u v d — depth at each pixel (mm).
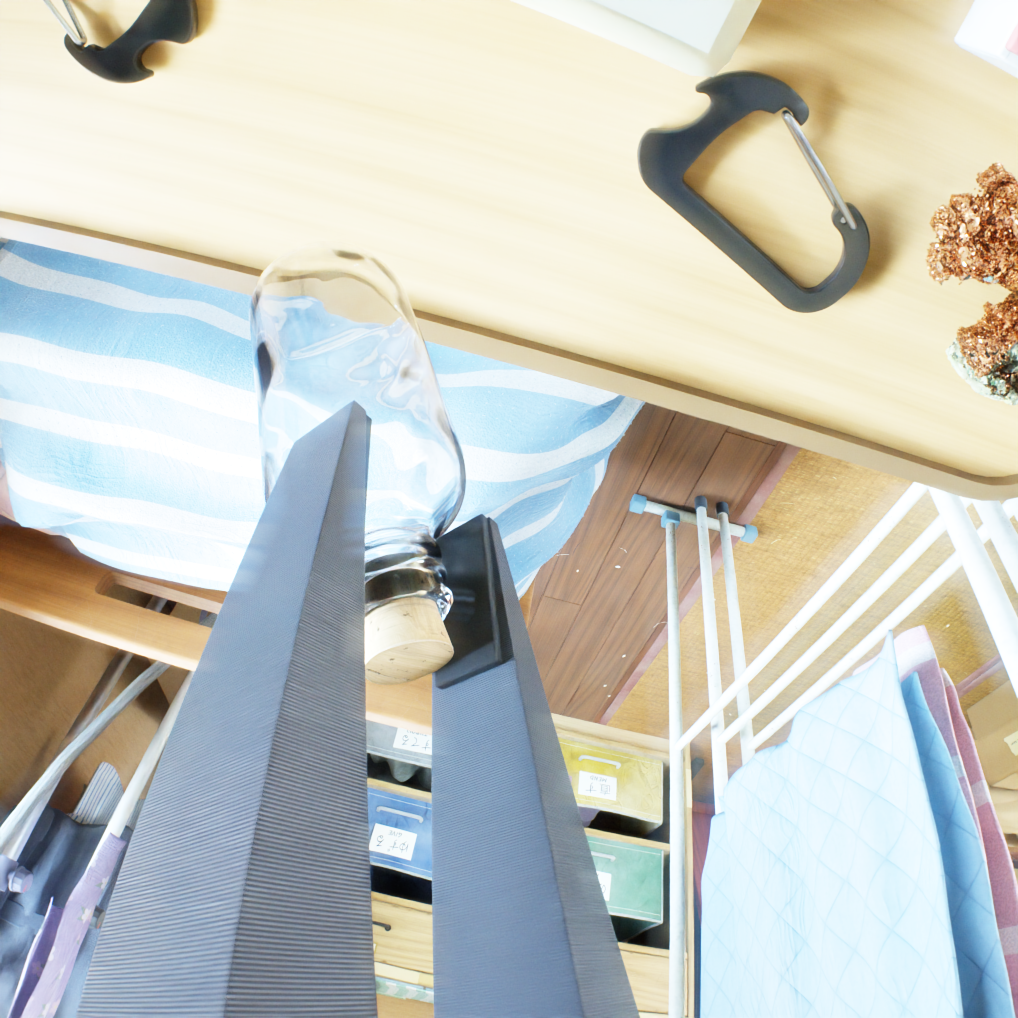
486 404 547
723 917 616
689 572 1408
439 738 101
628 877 1627
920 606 1387
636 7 113
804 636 1517
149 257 201
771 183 167
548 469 601
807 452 1139
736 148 162
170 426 574
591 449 639
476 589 111
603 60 152
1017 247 151
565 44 150
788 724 1820
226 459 598
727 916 613
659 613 1524
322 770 55
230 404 537
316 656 62
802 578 1374
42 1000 736
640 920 1704
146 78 161
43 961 795
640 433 1163
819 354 200
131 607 795
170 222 197
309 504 81
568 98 159
